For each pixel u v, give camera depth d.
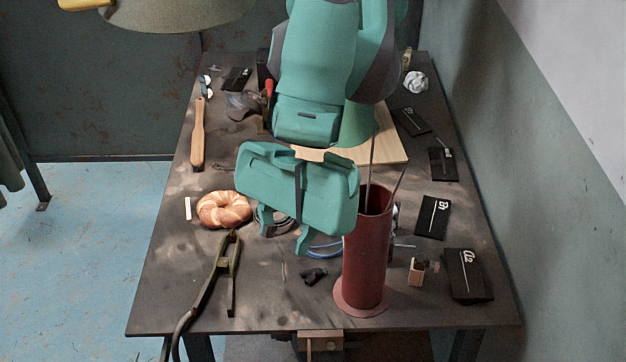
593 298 0.769
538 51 0.941
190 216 1.154
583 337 0.800
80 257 2.180
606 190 0.731
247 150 0.732
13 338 1.905
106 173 2.562
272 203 0.708
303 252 0.697
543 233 0.932
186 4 0.870
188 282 1.037
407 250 1.103
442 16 1.613
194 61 1.983
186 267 1.064
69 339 1.904
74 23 1.889
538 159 0.948
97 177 2.540
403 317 0.984
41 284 2.079
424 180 1.263
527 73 0.990
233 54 1.693
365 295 0.964
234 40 1.952
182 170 1.280
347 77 0.669
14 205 2.396
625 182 0.687
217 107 1.476
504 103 1.110
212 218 1.127
